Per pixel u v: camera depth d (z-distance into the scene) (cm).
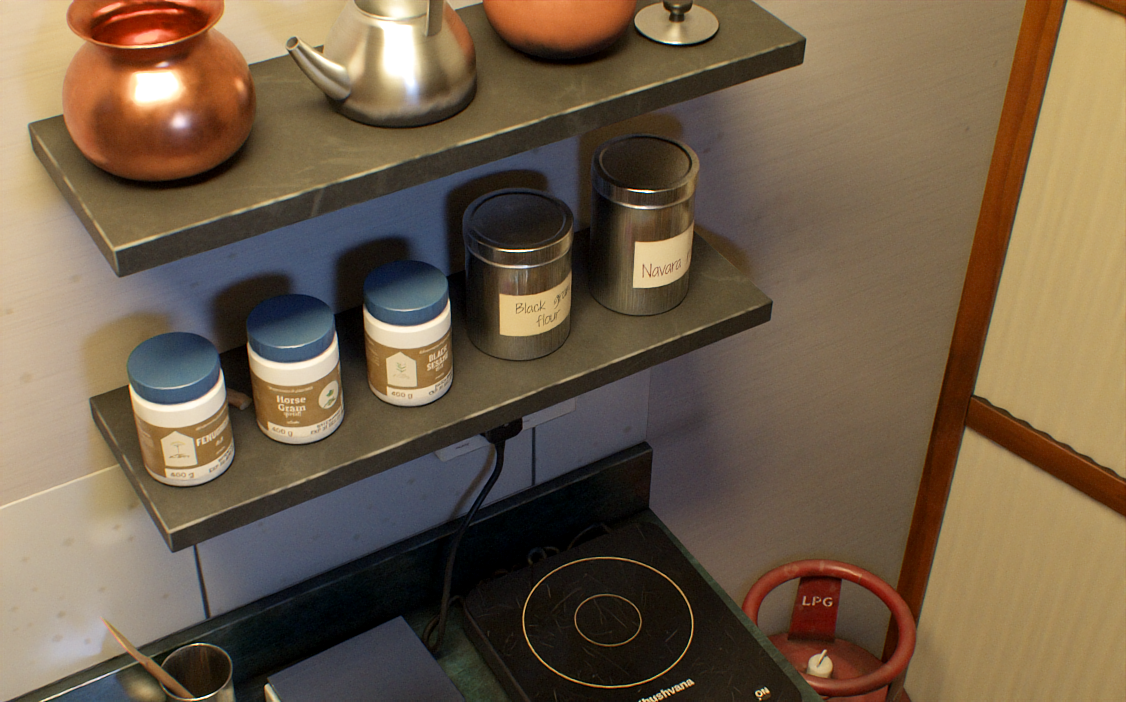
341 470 159.2
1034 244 202.7
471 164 145.8
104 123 131.9
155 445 152.8
